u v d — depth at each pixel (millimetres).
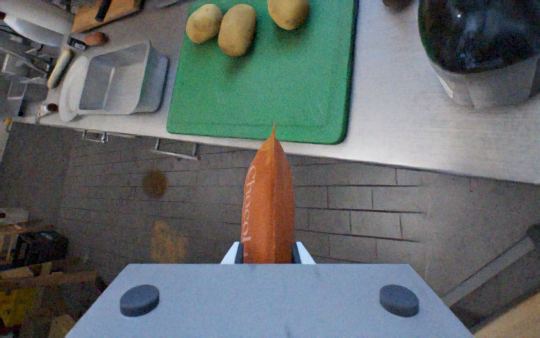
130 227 2228
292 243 117
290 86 459
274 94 475
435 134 338
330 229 1307
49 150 3607
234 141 526
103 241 2412
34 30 1436
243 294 52
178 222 1917
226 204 1705
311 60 446
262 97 489
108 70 882
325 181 1370
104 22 982
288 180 138
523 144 291
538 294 377
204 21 556
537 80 244
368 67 405
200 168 1903
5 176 4486
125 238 2235
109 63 868
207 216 1773
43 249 2619
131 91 793
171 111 637
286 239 118
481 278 868
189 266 61
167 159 2136
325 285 55
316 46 446
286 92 462
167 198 2038
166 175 2102
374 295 52
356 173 1292
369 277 57
